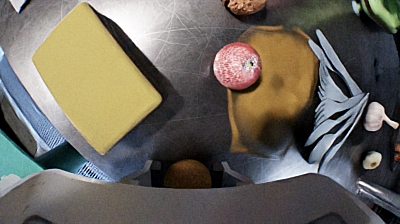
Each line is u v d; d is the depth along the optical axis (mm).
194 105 126
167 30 117
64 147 418
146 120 119
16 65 84
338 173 189
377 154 182
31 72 90
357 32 177
